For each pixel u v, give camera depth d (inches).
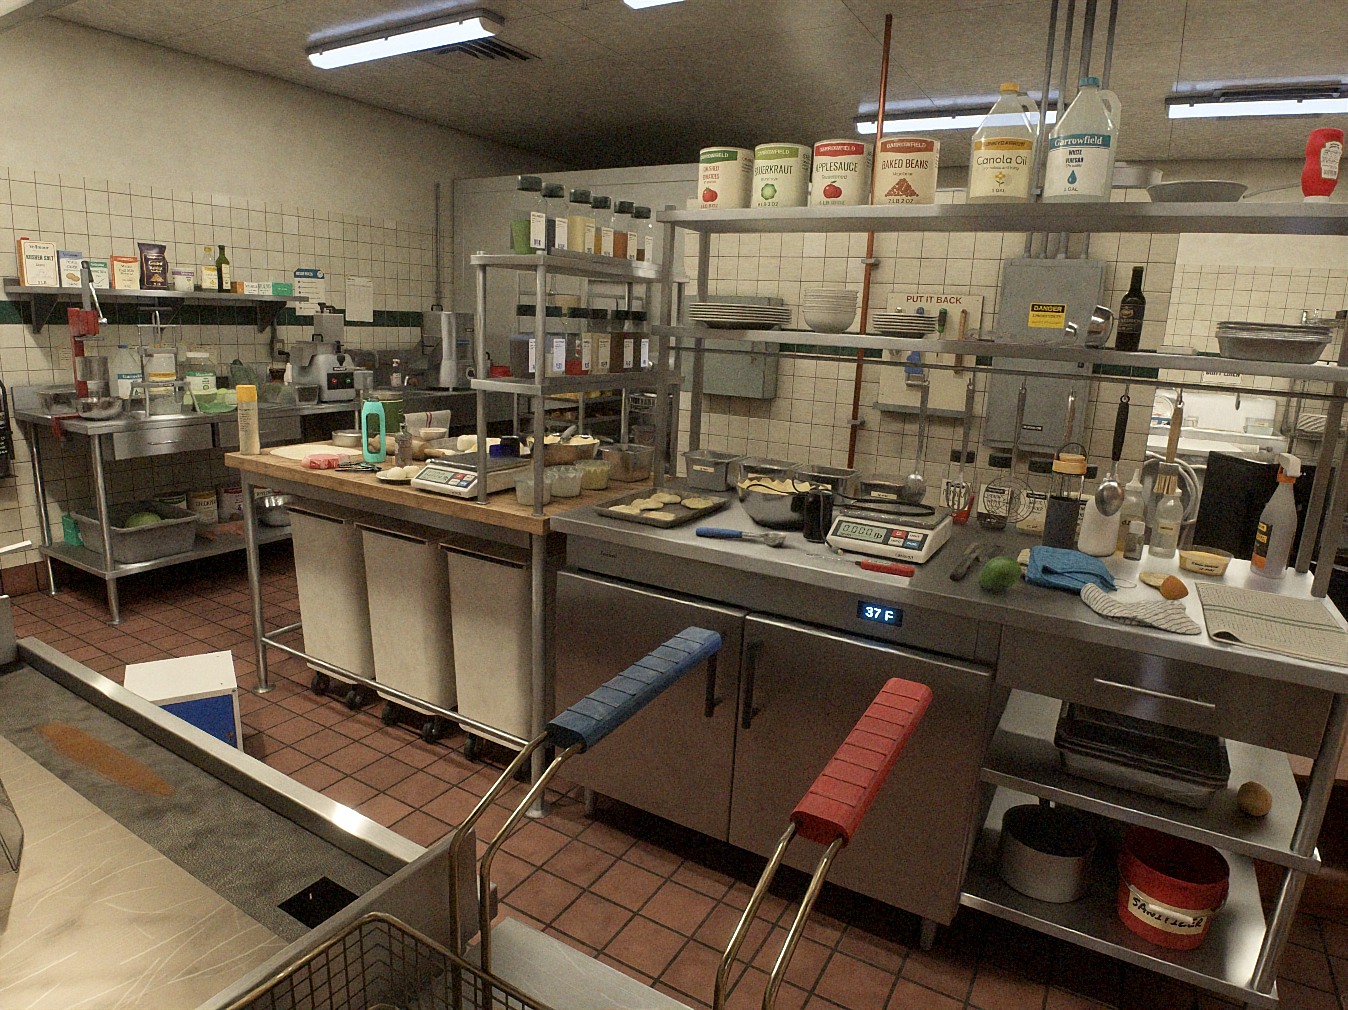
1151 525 175.39
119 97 149.50
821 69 156.88
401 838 29.44
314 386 165.47
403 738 106.19
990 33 131.92
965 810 65.32
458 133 224.82
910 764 67.11
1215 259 211.70
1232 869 72.16
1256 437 189.55
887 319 81.05
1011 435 127.09
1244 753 69.30
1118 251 118.76
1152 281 117.18
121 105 150.06
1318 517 71.13
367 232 204.16
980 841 75.74
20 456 144.91
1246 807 59.84
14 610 140.80
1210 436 194.57
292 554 182.16
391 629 103.74
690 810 79.74
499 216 219.79
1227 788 63.61
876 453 143.13
